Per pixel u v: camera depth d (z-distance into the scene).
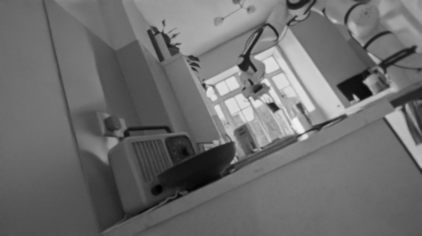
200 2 2.457
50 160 0.417
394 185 0.381
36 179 0.371
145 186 0.500
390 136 0.401
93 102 0.654
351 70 2.444
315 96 2.915
